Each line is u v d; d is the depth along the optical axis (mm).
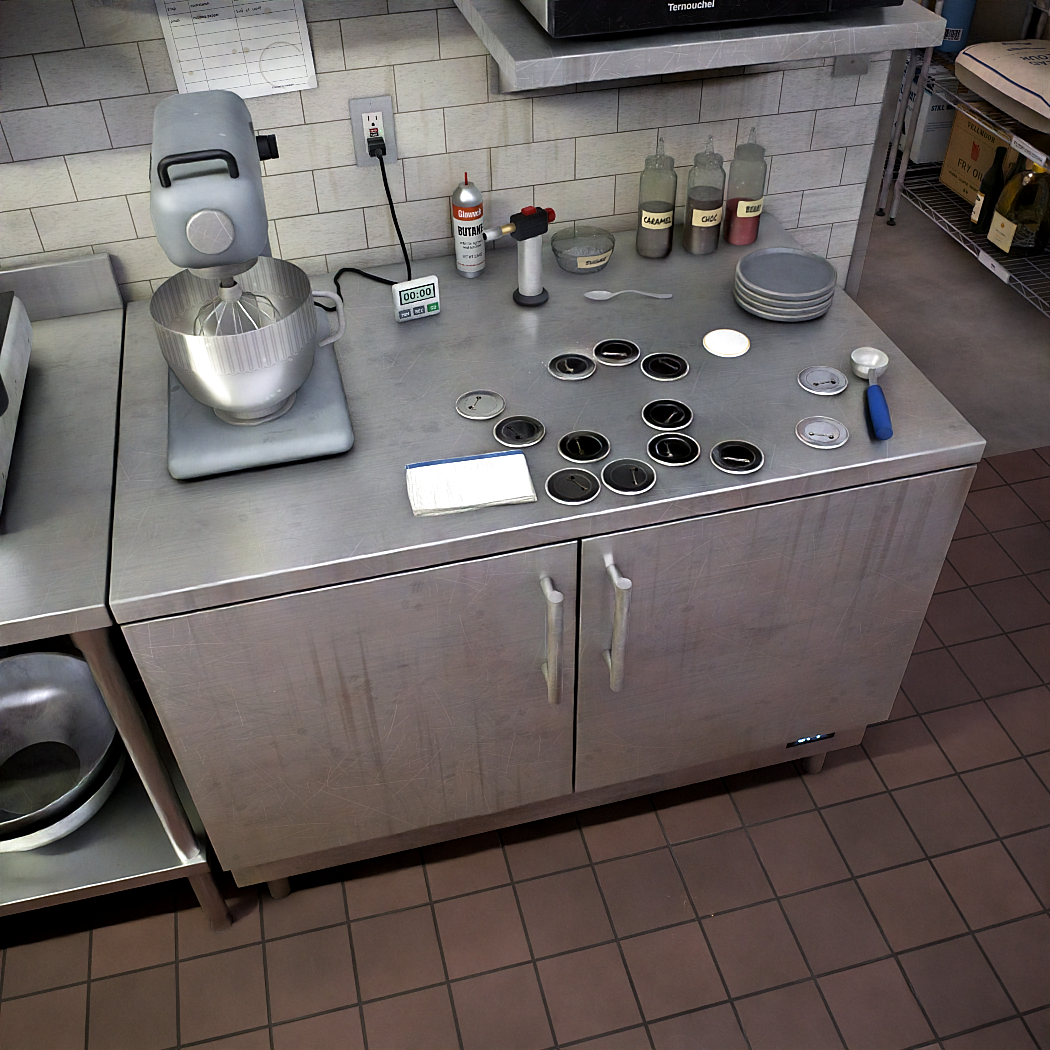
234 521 1396
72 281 1763
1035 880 1961
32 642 2119
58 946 1911
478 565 1401
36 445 1532
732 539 1491
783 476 1438
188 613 1334
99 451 1517
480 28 1441
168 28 1561
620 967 1862
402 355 1683
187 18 1559
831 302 1743
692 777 1984
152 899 1978
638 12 1302
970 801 2093
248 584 1324
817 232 2093
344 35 1634
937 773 2144
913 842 2029
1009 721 2235
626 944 1894
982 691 2297
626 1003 1814
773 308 1707
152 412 1585
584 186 1906
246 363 1356
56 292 1769
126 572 1329
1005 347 3305
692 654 1646
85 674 1868
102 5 1518
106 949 1905
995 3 3780
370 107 1714
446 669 1526
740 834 2054
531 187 1882
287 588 1345
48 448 1526
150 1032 1792
